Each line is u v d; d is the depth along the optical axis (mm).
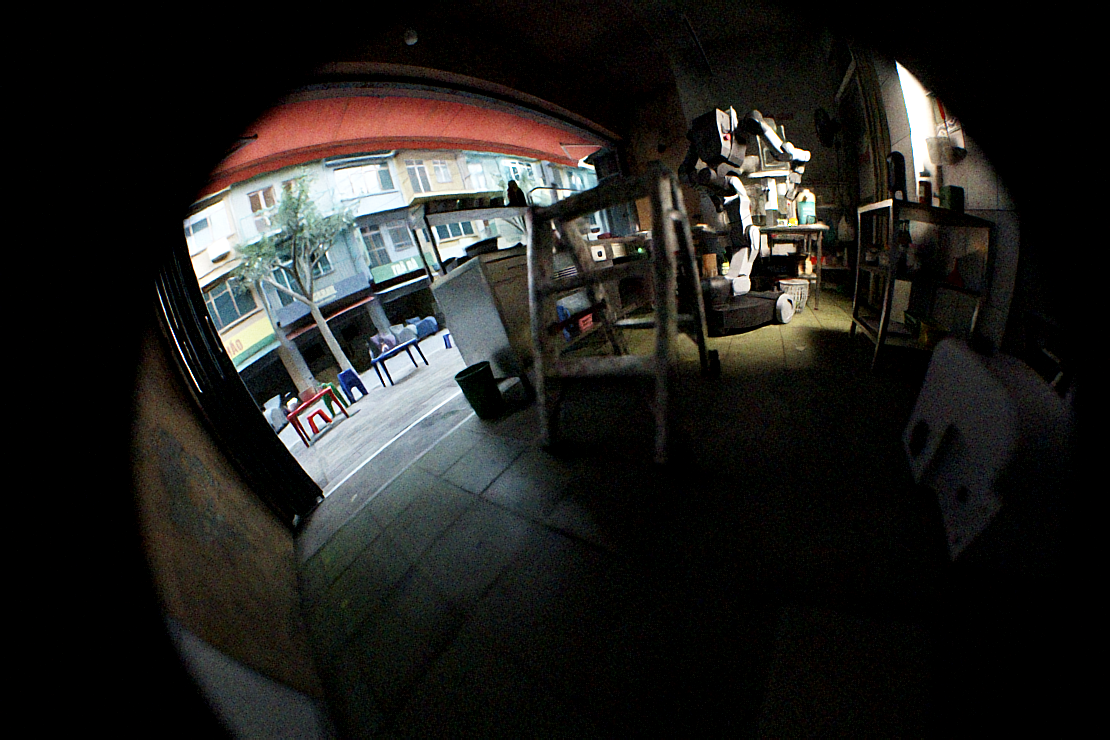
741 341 1436
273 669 251
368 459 1350
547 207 621
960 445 326
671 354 620
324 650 439
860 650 286
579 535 648
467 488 901
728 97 1544
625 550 587
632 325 1094
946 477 369
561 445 917
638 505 682
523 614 506
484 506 806
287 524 915
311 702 277
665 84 1993
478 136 1965
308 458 1869
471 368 1351
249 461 803
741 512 588
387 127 1153
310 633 478
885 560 381
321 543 815
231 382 628
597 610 488
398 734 300
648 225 3751
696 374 1204
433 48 580
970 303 531
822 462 630
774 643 357
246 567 404
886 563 376
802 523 517
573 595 524
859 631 310
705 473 715
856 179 1445
